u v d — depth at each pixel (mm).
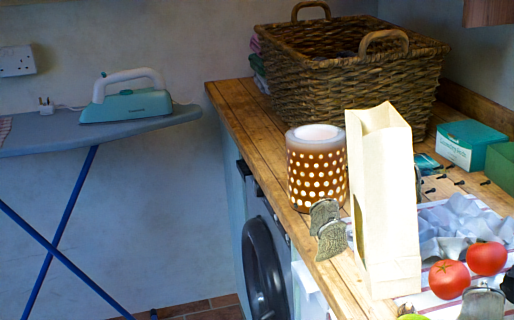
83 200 2153
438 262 920
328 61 1302
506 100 1513
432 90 1435
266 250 1585
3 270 2180
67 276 2266
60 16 1870
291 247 1356
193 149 2192
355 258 1019
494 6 1276
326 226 1013
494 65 1538
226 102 1865
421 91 1433
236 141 1610
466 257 967
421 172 1347
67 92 1975
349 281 976
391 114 894
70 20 1883
